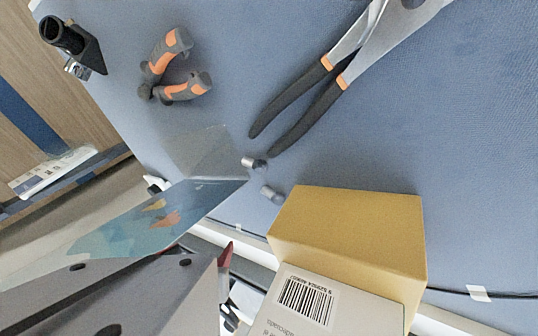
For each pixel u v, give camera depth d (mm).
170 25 221
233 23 186
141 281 80
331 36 156
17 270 598
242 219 452
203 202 298
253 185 342
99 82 377
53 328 54
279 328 187
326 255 185
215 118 281
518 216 171
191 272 86
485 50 122
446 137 161
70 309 63
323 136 215
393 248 167
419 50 136
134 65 295
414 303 165
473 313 276
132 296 69
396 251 164
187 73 253
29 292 76
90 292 68
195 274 84
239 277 533
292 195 266
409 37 135
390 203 205
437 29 126
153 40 246
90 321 56
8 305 67
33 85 733
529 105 128
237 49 200
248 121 254
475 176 168
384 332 162
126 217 326
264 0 162
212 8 187
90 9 266
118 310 61
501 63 122
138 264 95
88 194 906
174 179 500
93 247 263
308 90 191
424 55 137
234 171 343
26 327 50
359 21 133
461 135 155
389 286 167
